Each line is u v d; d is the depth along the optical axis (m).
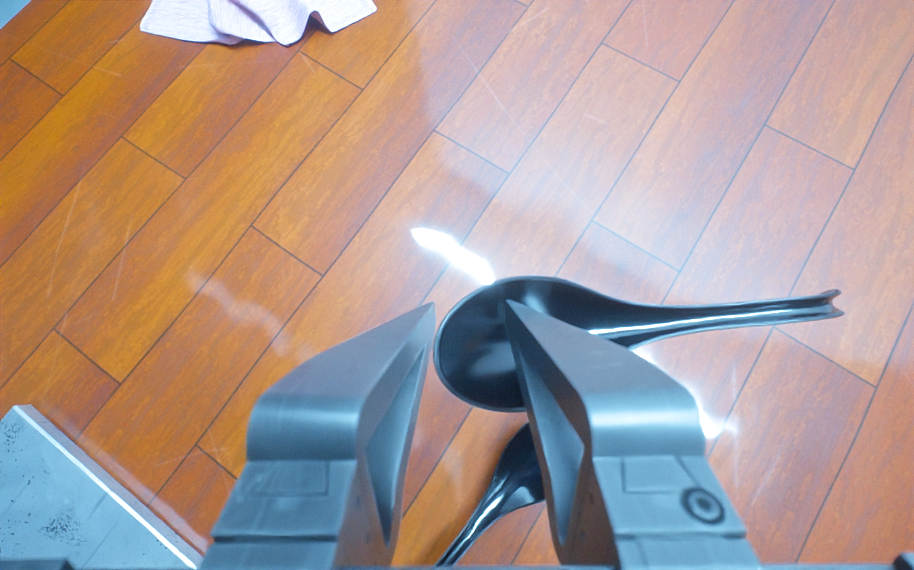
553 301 0.155
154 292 0.317
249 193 0.334
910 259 0.302
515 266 0.312
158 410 0.296
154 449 0.290
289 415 0.071
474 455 0.281
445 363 0.125
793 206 0.315
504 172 0.330
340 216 0.327
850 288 0.299
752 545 0.263
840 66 0.342
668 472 0.067
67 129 0.355
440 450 0.283
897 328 0.291
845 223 0.310
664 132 0.334
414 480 0.279
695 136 0.332
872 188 0.316
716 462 0.275
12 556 0.265
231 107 0.354
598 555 0.067
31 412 0.292
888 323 0.292
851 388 0.283
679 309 0.155
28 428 0.284
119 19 0.381
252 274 0.318
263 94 0.356
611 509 0.062
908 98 0.333
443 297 0.308
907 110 0.330
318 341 0.304
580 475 0.076
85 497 0.272
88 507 0.271
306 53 0.365
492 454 0.281
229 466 0.286
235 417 0.293
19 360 0.309
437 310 0.306
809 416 0.279
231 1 0.346
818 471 0.271
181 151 0.346
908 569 0.056
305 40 0.368
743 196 0.318
